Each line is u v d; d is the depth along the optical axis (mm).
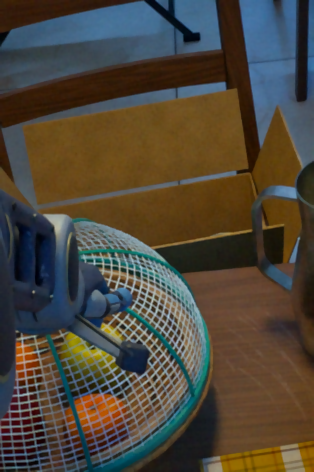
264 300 1360
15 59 3417
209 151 1783
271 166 1714
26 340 1328
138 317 1112
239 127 1778
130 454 1099
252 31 3383
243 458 1185
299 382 1256
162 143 1775
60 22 3554
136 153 1776
